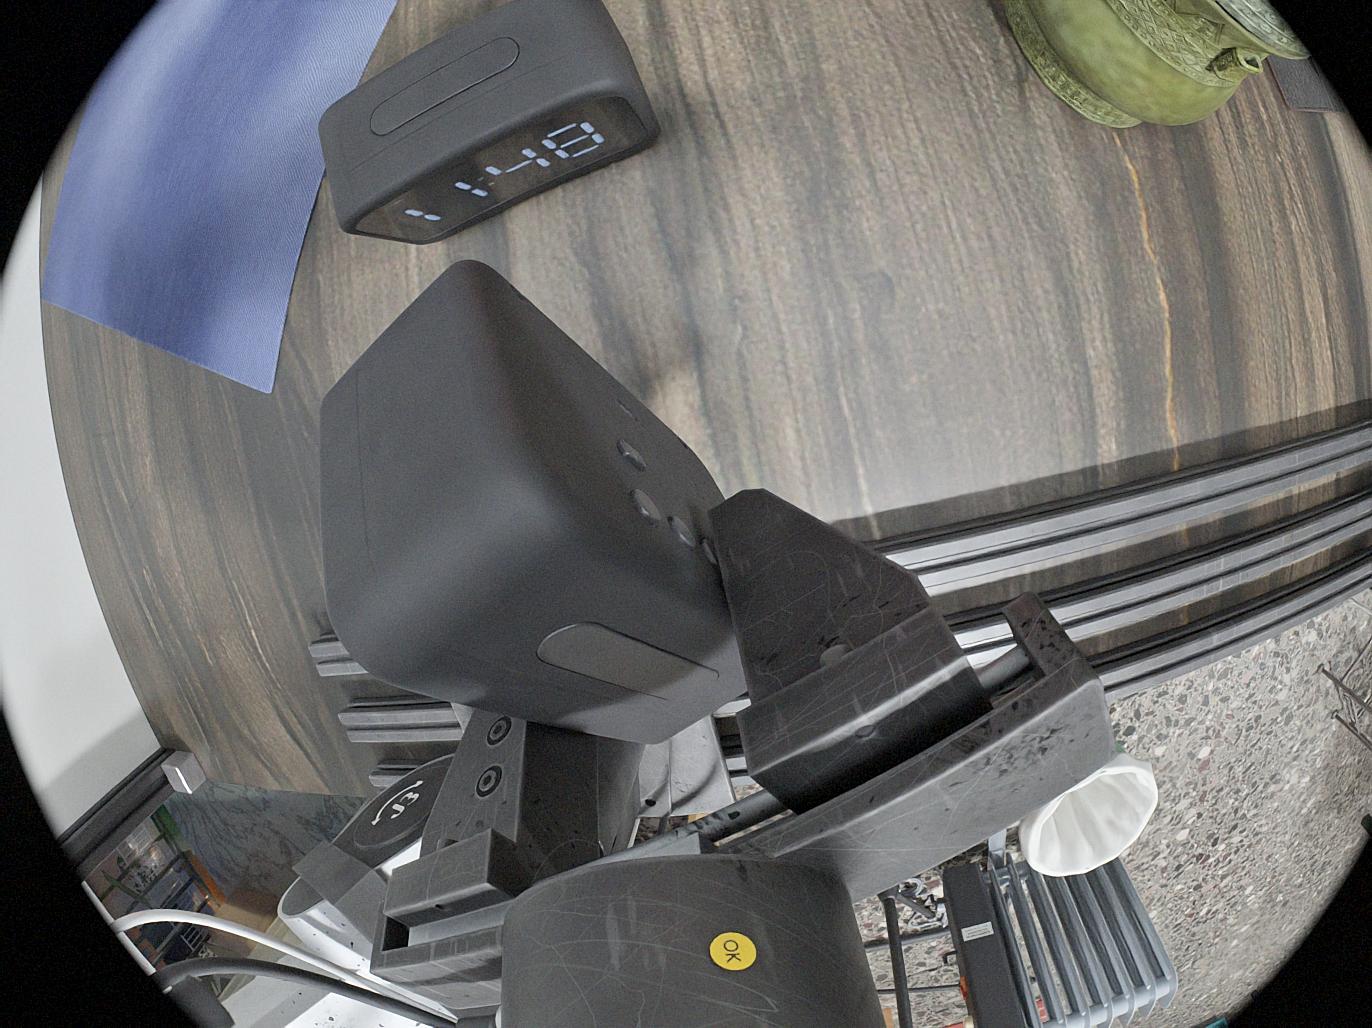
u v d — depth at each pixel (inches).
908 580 4.33
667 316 11.17
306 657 13.62
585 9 7.02
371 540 4.20
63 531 13.27
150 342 12.03
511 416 4.10
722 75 10.04
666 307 11.13
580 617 4.68
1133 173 9.67
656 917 2.79
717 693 6.77
